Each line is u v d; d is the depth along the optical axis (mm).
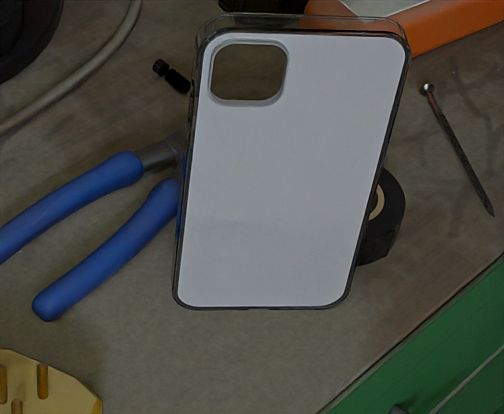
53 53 667
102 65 664
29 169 600
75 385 477
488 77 696
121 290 550
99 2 705
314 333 545
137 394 510
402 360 556
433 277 578
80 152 612
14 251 552
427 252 589
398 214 579
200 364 525
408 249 589
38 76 651
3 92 639
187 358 527
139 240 558
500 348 749
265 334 541
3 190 587
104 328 534
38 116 628
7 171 597
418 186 623
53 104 636
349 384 528
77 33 682
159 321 540
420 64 697
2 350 485
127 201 591
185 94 654
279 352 535
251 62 681
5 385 459
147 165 598
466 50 712
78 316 537
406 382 620
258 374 525
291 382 524
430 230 601
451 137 644
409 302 565
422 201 615
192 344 533
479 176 634
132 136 625
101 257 545
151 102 646
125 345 528
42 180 595
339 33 440
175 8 709
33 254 560
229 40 436
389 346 545
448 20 689
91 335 530
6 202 582
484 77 695
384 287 570
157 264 564
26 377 477
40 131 620
